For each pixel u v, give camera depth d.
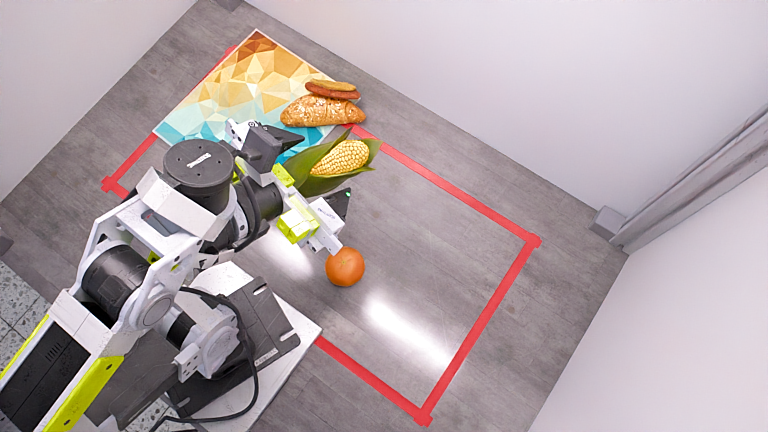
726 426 0.342
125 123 0.992
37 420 0.465
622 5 0.548
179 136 0.978
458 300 0.866
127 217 0.482
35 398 0.470
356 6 0.852
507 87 0.784
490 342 0.843
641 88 0.625
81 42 0.906
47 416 0.463
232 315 0.694
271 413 0.815
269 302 0.848
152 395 0.612
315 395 0.823
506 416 0.805
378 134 0.971
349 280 0.840
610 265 0.879
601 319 0.801
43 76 0.879
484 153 0.953
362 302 0.869
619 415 0.517
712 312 0.464
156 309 0.488
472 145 0.958
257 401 0.807
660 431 0.420
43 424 0.462
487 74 0.788
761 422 0.311
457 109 0.922
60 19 0.848
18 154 0.922
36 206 0.941
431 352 0.840
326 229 0.607
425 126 0.974
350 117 0.953
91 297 0.489
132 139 0.981
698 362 0.432
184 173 0.469
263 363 0.816
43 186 0.953
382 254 0.895
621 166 0.770
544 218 0.909
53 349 0.477
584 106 0.714
